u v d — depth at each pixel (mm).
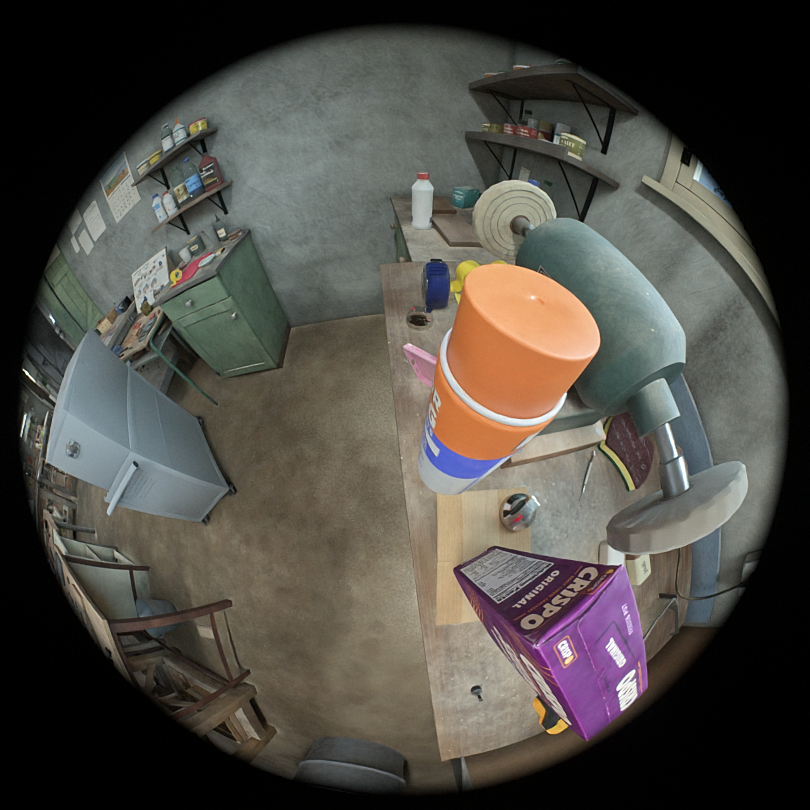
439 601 227
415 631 824
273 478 1168
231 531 1017
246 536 1014
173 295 691
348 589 927
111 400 427
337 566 979
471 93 332
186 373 1517
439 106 427
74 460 203
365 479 1176
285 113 351
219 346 1116
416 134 582
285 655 703
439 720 126
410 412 342
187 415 1118
